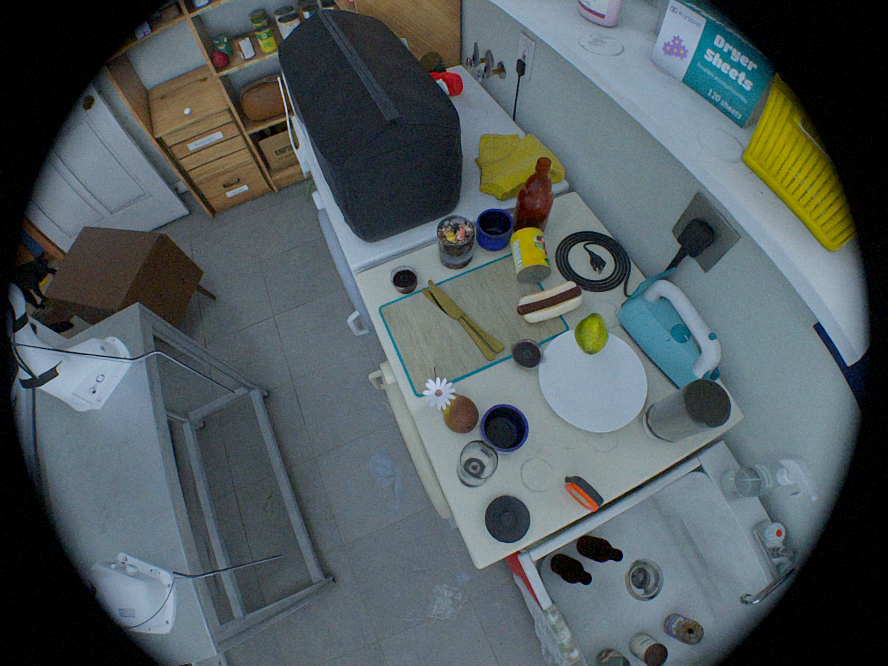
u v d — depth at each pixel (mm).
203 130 1854
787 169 333
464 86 1188
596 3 490
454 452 712
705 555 863
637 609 930
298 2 1789
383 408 1750
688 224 687
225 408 1782
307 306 1999
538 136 1092
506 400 749
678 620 853
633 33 507
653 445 698
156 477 802
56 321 2037
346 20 882
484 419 663
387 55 820
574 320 816
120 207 2062
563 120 953
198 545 1521
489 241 848
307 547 1390
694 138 400
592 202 990
